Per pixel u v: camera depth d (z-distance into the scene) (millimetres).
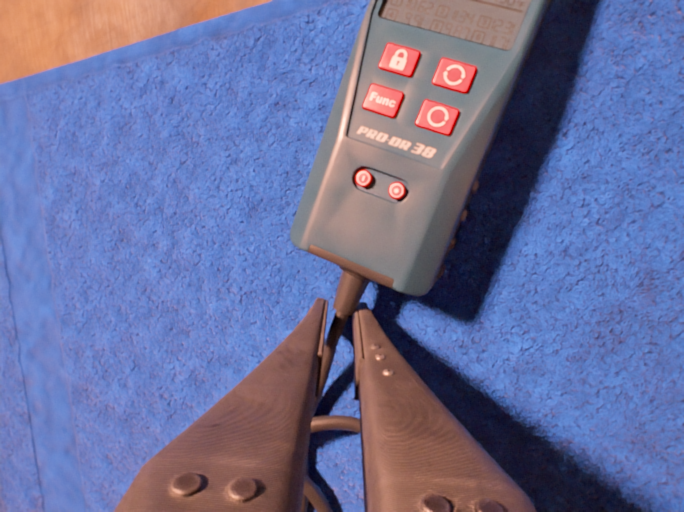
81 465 221
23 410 230
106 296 210
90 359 215
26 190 220
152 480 68
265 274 185
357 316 152
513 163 154
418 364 168
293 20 174
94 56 203
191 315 197
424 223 135
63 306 218
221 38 184
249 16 180
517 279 156
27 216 221
